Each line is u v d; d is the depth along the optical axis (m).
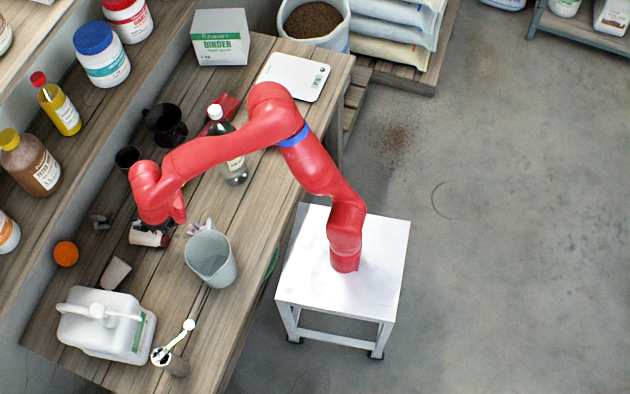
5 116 1.111
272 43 1.852
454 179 2.447
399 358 2.072
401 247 1.605
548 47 2.837
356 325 2.140
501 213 2.361
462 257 2.267
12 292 1.009
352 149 2.534
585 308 2.140
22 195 1.116
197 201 1.563
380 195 2.416
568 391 1.981
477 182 2.438
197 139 1.031
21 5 0.941
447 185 2.433
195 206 1.556
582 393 1.973
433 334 2.114
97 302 1.106
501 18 2.944
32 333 1.376
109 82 1.231
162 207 1.160
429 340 2.103
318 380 2.039
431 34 2.297
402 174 2.465
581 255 2.254
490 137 2.554
